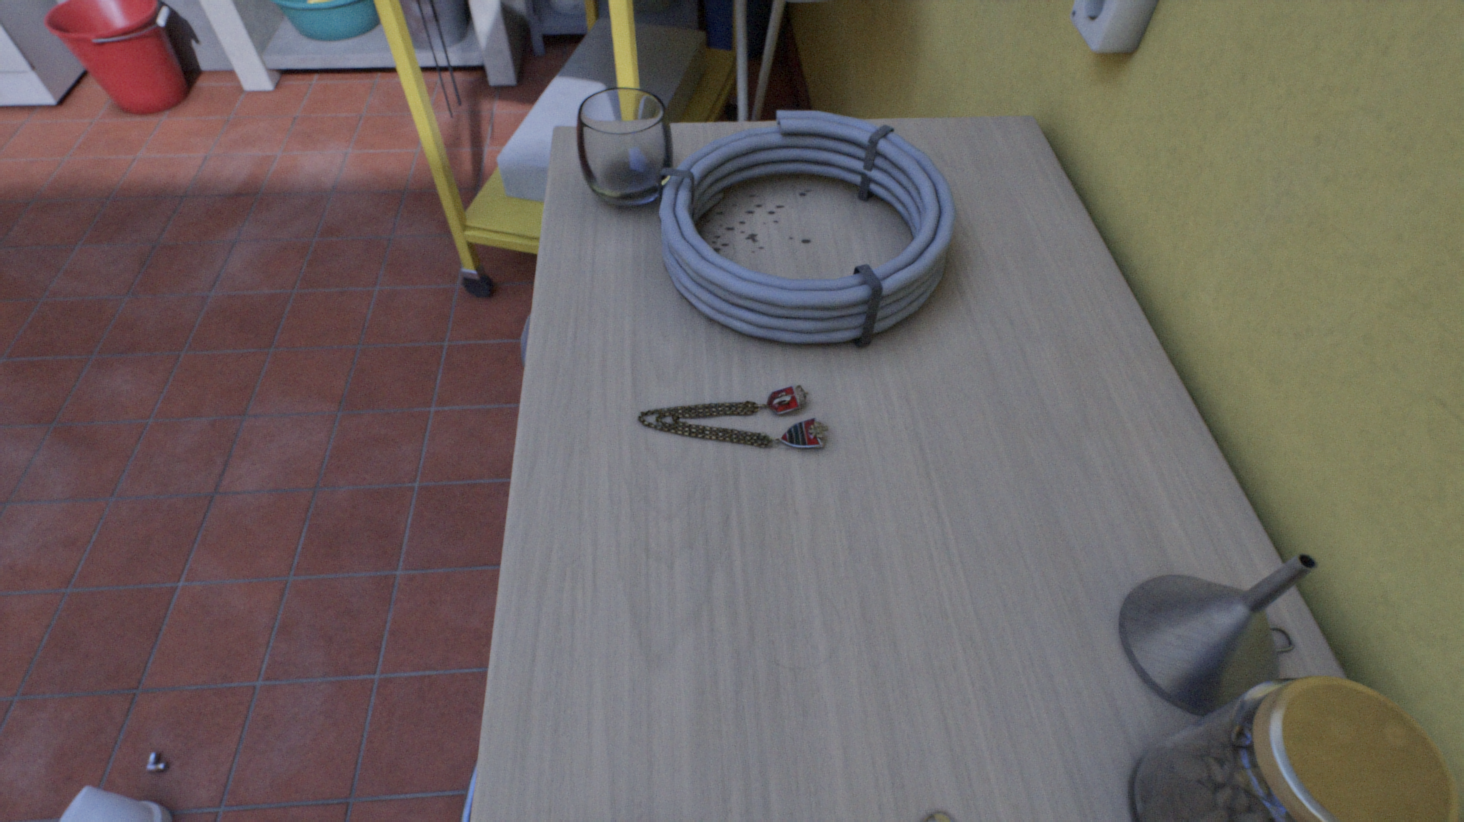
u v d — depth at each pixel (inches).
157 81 90.84
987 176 31.18
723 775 17.30
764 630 19.38
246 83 95.64
